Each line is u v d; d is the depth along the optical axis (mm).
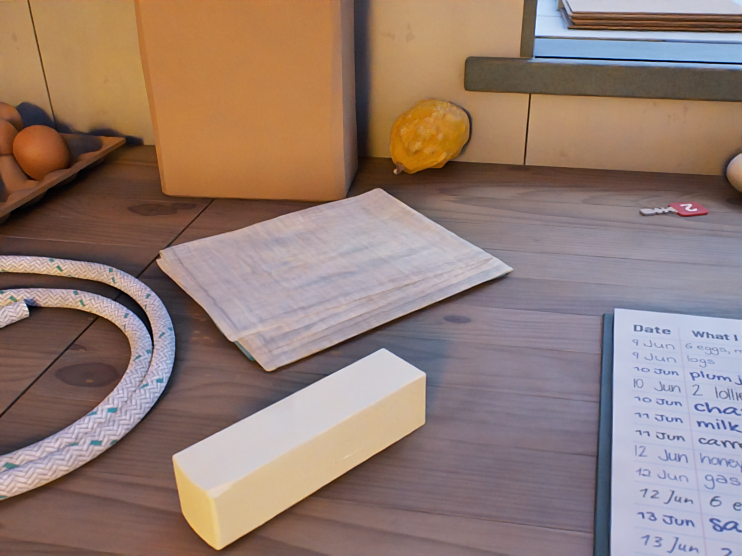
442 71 701
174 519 333
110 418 375
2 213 583
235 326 455
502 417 393
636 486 336
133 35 735
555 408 400
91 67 758
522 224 605
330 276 509
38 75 772
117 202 649
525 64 674
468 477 355
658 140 696
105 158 723
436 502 341
